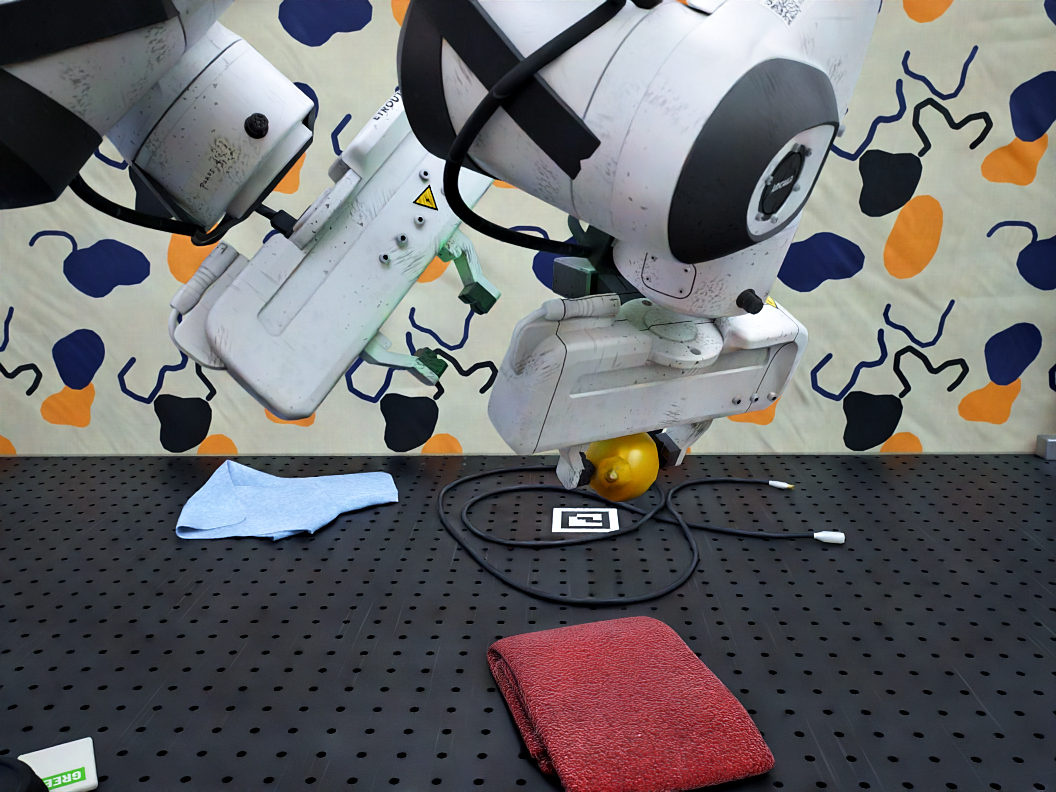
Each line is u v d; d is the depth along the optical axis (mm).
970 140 1078
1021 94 1065
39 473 1128
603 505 993
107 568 843
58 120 336
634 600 759
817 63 373
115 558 866
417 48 372
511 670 624
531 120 354
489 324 1144
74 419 1188
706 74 326
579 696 587
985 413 1151
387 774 543
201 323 467
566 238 1117
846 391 1150
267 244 471
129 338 1161
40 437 1195
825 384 1149
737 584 794
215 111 435
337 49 1076
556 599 762
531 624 726
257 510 969
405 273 501
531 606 757
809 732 580
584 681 603
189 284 466
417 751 565
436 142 399
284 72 1083
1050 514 952
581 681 603
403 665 666
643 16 343
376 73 1081
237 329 462
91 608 763
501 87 346
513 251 1123
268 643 701
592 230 487
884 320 1129
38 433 1193
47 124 332
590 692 591
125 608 762
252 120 433
